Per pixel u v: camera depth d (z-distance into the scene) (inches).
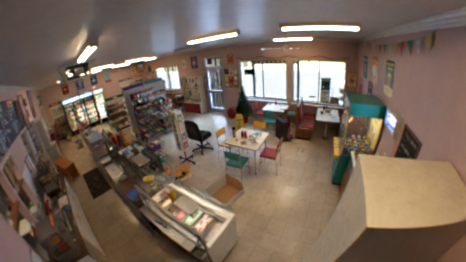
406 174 20.02
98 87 309.67
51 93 210.76
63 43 38.61
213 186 120.20
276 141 188.84
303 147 168.30
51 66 65.72
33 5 10.57
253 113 264.99
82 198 103.81
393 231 11.91
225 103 288.82
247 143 139.19
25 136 72.74
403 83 51.02
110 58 145.07
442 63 19.08
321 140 174.78
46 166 66.28
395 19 37.79
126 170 107.76
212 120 271.88
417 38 31.92
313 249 46.30
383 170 24.46
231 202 108.67
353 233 18.75
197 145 198.36
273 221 90.34
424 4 14.85
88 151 190.72
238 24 86.70
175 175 146.58
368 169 26.63
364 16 47.67
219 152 180.42
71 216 52.85
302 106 200.45
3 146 27.68
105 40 61.00
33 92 132.87
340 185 100.60
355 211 22.72
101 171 148.21
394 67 60.89
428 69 28.29
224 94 283.60
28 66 38.67
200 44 204.36
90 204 99.42
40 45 27.84
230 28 99.26
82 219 68.47
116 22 41.78
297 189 113.97
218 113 300.93
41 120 117.96
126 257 61.99
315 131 197.16
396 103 59.38
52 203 55.53
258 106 255.81
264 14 64.02
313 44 180.91
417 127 36.46
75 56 70.15
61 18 21.54
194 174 147.13
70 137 221.24
